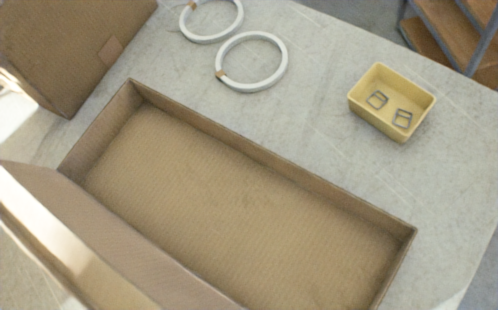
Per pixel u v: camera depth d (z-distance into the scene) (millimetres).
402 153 549
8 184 329
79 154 580
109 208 584
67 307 531
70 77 632
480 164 521
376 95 584
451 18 1270
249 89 627
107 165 617
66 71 619
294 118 602
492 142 531
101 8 632
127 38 720
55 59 588
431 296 461
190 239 543
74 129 666
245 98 632
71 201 465
